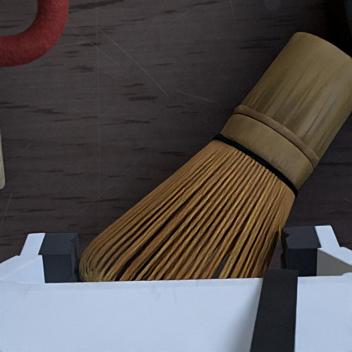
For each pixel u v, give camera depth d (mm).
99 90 270
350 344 165
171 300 183
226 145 241
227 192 240
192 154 273
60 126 269
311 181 278
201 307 180
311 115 239
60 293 188
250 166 236
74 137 270
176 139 273
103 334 172
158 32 270
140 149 272
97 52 269
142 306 181
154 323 175
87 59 269
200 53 272
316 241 229
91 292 188
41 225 270
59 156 269
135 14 269
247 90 274
